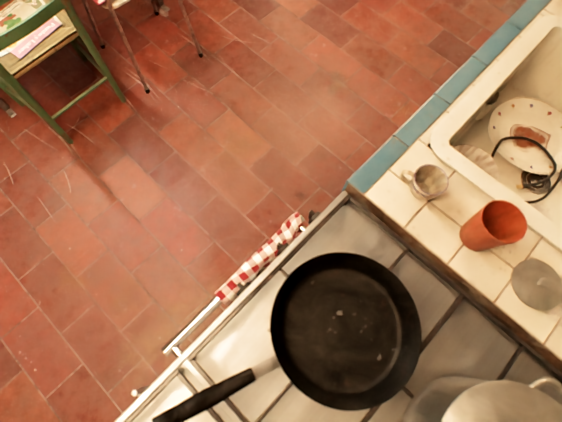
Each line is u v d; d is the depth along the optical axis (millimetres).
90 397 1365
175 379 612
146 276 1524
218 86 1865
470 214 695
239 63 1918
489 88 783
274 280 672
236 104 1828
